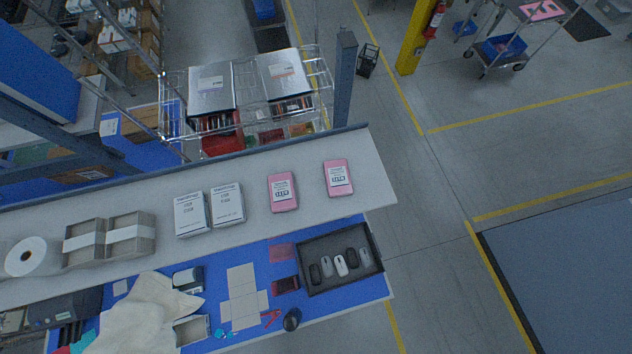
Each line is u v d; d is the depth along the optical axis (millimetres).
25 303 717
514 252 1824
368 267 1244
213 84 1166
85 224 745
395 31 3357
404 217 2289
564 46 3220
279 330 1165
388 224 2263
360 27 3394
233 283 1247
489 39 2853
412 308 1981
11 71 762
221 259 1297
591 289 1349
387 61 3123
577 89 2917
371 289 1234
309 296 1132
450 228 2245
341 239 1325
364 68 2878
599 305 1328
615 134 2655
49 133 844
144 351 1108
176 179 876
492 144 2610
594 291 1336
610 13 3414
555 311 1606
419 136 2656
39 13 1958
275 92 1146
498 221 2270
